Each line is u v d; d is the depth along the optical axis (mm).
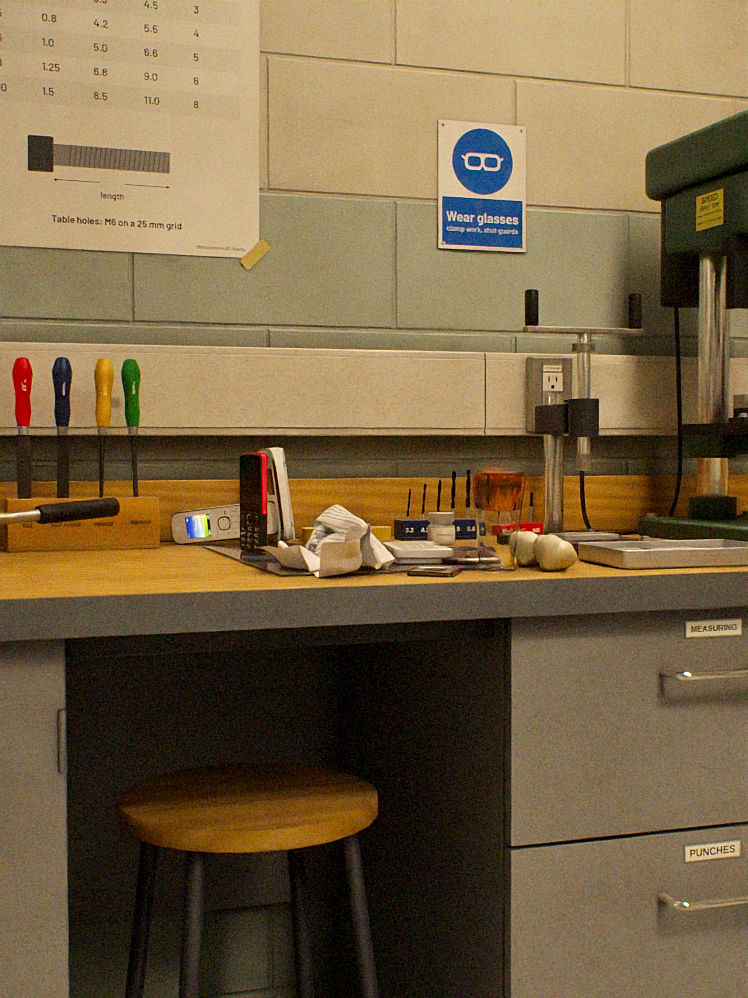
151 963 1971
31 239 1877
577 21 2137
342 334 2030
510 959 1420
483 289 2102
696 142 1913
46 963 1263
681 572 1438
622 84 2167
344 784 1610
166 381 1897
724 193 1870
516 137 2107
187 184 1945
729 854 1500
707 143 1886
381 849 1828
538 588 1378
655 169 2023
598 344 2170
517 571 1455
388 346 2054
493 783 1452
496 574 1421
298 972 1722
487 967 1475
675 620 1468
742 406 1885
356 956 1519
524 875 1420
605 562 1512
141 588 1289
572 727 1432
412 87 2052
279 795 1560
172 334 1947
